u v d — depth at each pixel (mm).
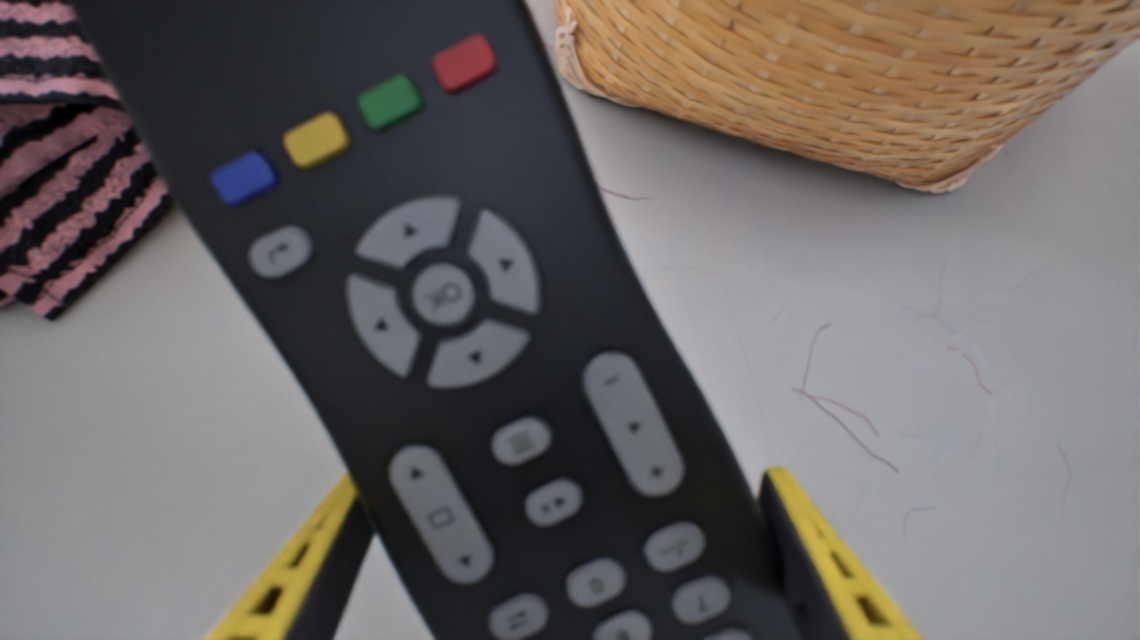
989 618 212
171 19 89
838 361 235
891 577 213
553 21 270
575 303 98
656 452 101
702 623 108
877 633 84
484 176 94
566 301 98
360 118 92
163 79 91
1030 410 236
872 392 232
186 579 192
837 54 175
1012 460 229
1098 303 253
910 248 252
